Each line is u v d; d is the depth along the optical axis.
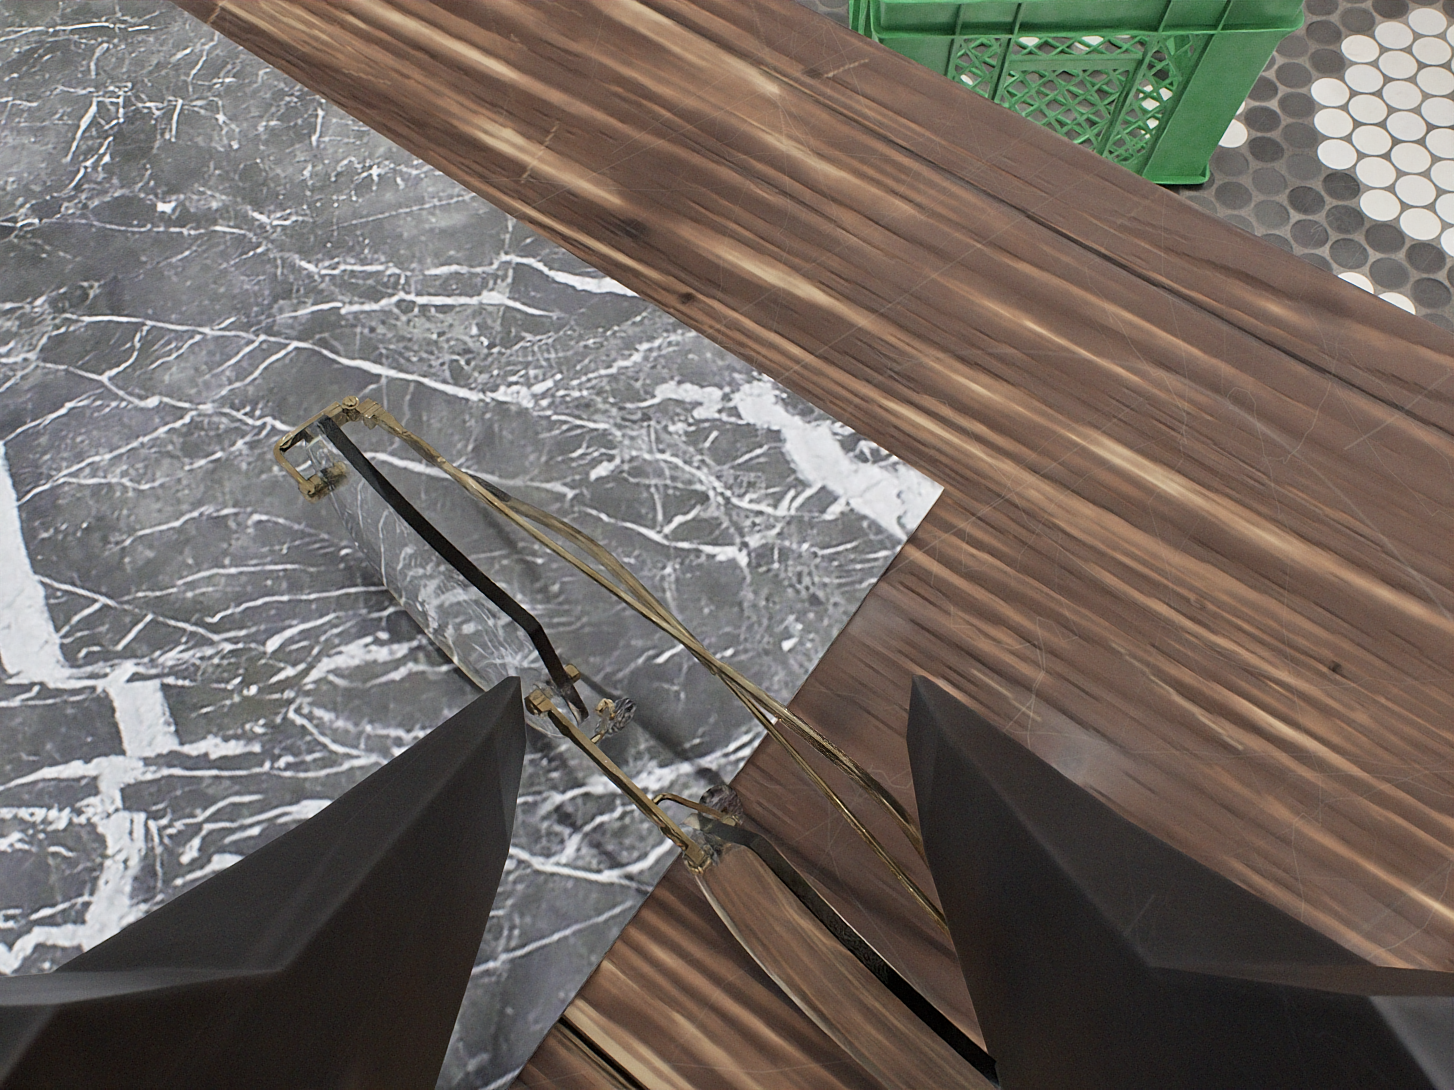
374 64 0.207
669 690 0.154
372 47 0.209
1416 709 0.151
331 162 0.194
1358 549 0.160
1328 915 0.141
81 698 0.157
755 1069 0.137
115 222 0.191
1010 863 0.092
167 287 0.185
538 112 0.201
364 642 0.159
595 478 0.167
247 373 0.178
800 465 0.167
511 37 0.208
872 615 0.160
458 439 0.171
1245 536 0.162
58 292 0.186
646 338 0.177
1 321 0.184
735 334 0.180
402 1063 0.090
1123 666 0.155
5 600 0.164
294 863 0.082
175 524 0.168
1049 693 0.154
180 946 0.071
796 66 0.202
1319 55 1.163
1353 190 1.094
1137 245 0.183
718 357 0.175
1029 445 0.170
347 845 0.085
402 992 0.089
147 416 0.176
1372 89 1.142
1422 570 0.159
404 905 0.088
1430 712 0.151
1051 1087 0.086
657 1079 0.137
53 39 0.209
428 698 0.155
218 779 0.152
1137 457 0.168
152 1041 0.056
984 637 0.158
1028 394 0.173
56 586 0.165
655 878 0.144
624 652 0.156
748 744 0.150
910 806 0.149
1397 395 0.170
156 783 0.152
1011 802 0.092
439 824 0.095
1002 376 0.174
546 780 0.150
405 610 0.160
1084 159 0.191
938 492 0.164
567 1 0.211
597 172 0.194
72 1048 0.050
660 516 0.164
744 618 0.158
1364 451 0.166
